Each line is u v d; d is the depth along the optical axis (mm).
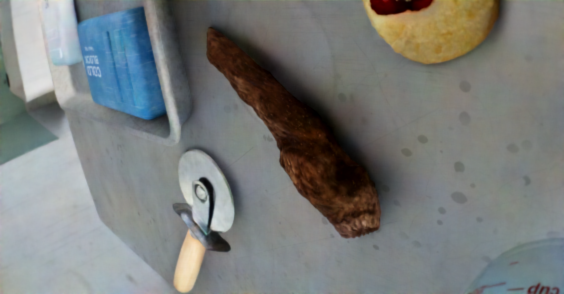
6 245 624
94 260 574
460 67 139
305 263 255
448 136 153
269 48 208
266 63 214
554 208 126
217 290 379
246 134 250
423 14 131
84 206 743
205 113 276
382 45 160
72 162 973
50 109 1610
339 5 168
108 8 333
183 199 354
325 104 195
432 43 132
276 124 192
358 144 189
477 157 146
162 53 244
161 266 485
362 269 218
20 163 1030
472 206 155
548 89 115
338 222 176
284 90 199
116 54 281
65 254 593
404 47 140
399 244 191
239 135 256
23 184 884
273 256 280
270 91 196
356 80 176
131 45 263
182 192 350
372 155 185
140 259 568
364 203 172
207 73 257
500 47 124
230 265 336
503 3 117
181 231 387
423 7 130
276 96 194
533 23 111
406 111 163
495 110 134
